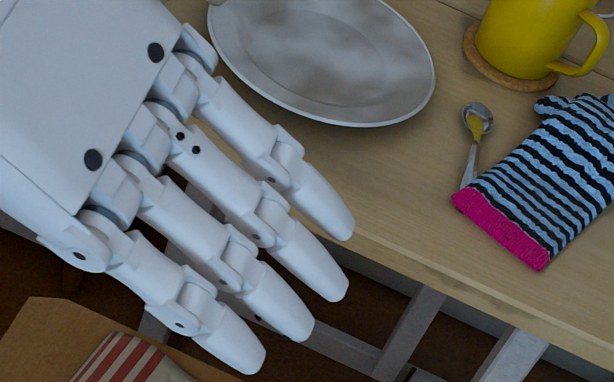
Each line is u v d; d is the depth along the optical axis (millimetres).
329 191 382
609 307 881
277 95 905
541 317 855
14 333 1051
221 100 354
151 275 327
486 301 861
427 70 990
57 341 1059
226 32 942
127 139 328
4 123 293
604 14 1177
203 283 339
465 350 1834
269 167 366
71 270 1628
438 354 1810
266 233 359
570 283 887
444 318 1869
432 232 879
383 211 878
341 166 899
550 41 1015
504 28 1020
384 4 1037
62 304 1089
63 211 307
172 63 338
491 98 1024
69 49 309
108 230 318
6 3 298
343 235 389
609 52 1136
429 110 984
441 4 1105
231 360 347
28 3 302
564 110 983
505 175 939
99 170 314
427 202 901
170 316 335
